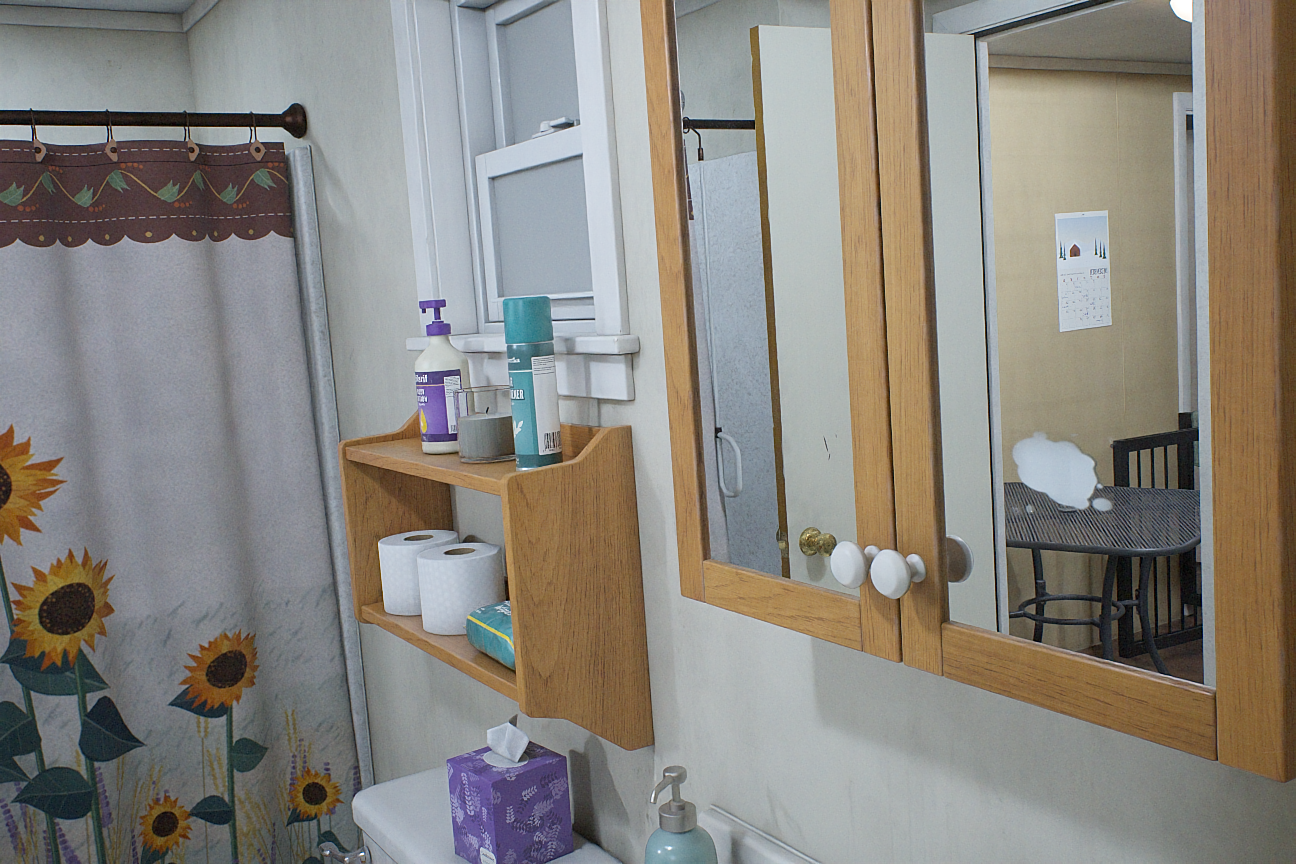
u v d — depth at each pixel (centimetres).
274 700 235.7
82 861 212.3
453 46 187.2
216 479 224.2
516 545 139.1
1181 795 88.4
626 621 147.3
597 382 149.1
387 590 181.8
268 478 234.8
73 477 212.7
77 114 212.3
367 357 219.6
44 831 212.3
